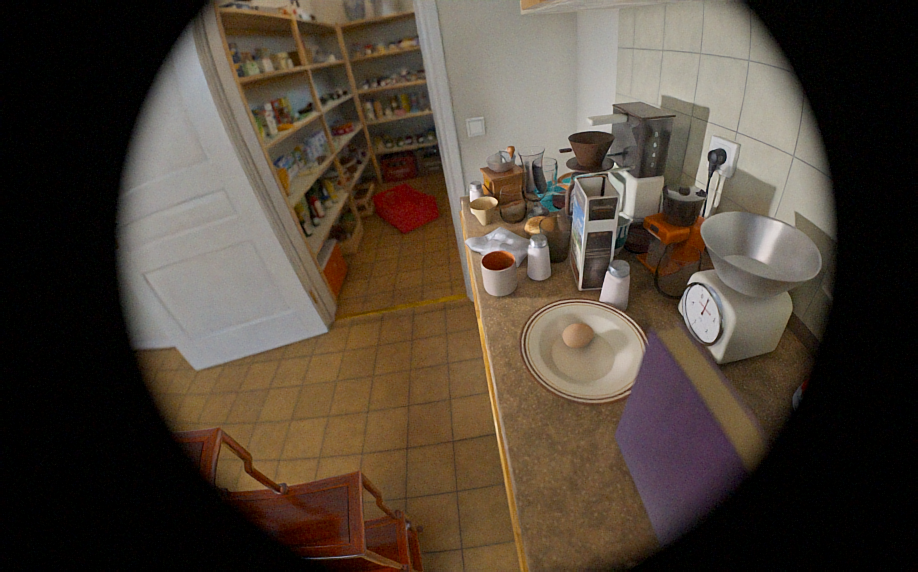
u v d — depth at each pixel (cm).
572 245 73.4
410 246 260.6
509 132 144.6
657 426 30.9
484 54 125.8
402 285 219.0
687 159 78.1
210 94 112.2
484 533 97.6
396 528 82.6
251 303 163.2
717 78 62.1
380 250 261.4
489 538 96.0
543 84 134.9
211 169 125.8
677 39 71.0
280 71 176.2
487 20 119.0
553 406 49.1
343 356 172.4
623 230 72.9
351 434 133.8
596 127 126.8
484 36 122.1
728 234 52.1
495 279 68.4
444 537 97.6
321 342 183.0
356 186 345.8
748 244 51.2
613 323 57.7
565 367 53.9
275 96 219.7
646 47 83.9
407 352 170.0
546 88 135.9
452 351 167.0
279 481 116.6
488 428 130.4
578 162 81.0
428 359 164.5
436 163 390.8
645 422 33.5
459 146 145.4
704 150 71.4
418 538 93.2
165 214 127.0
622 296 60.7
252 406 148.9
